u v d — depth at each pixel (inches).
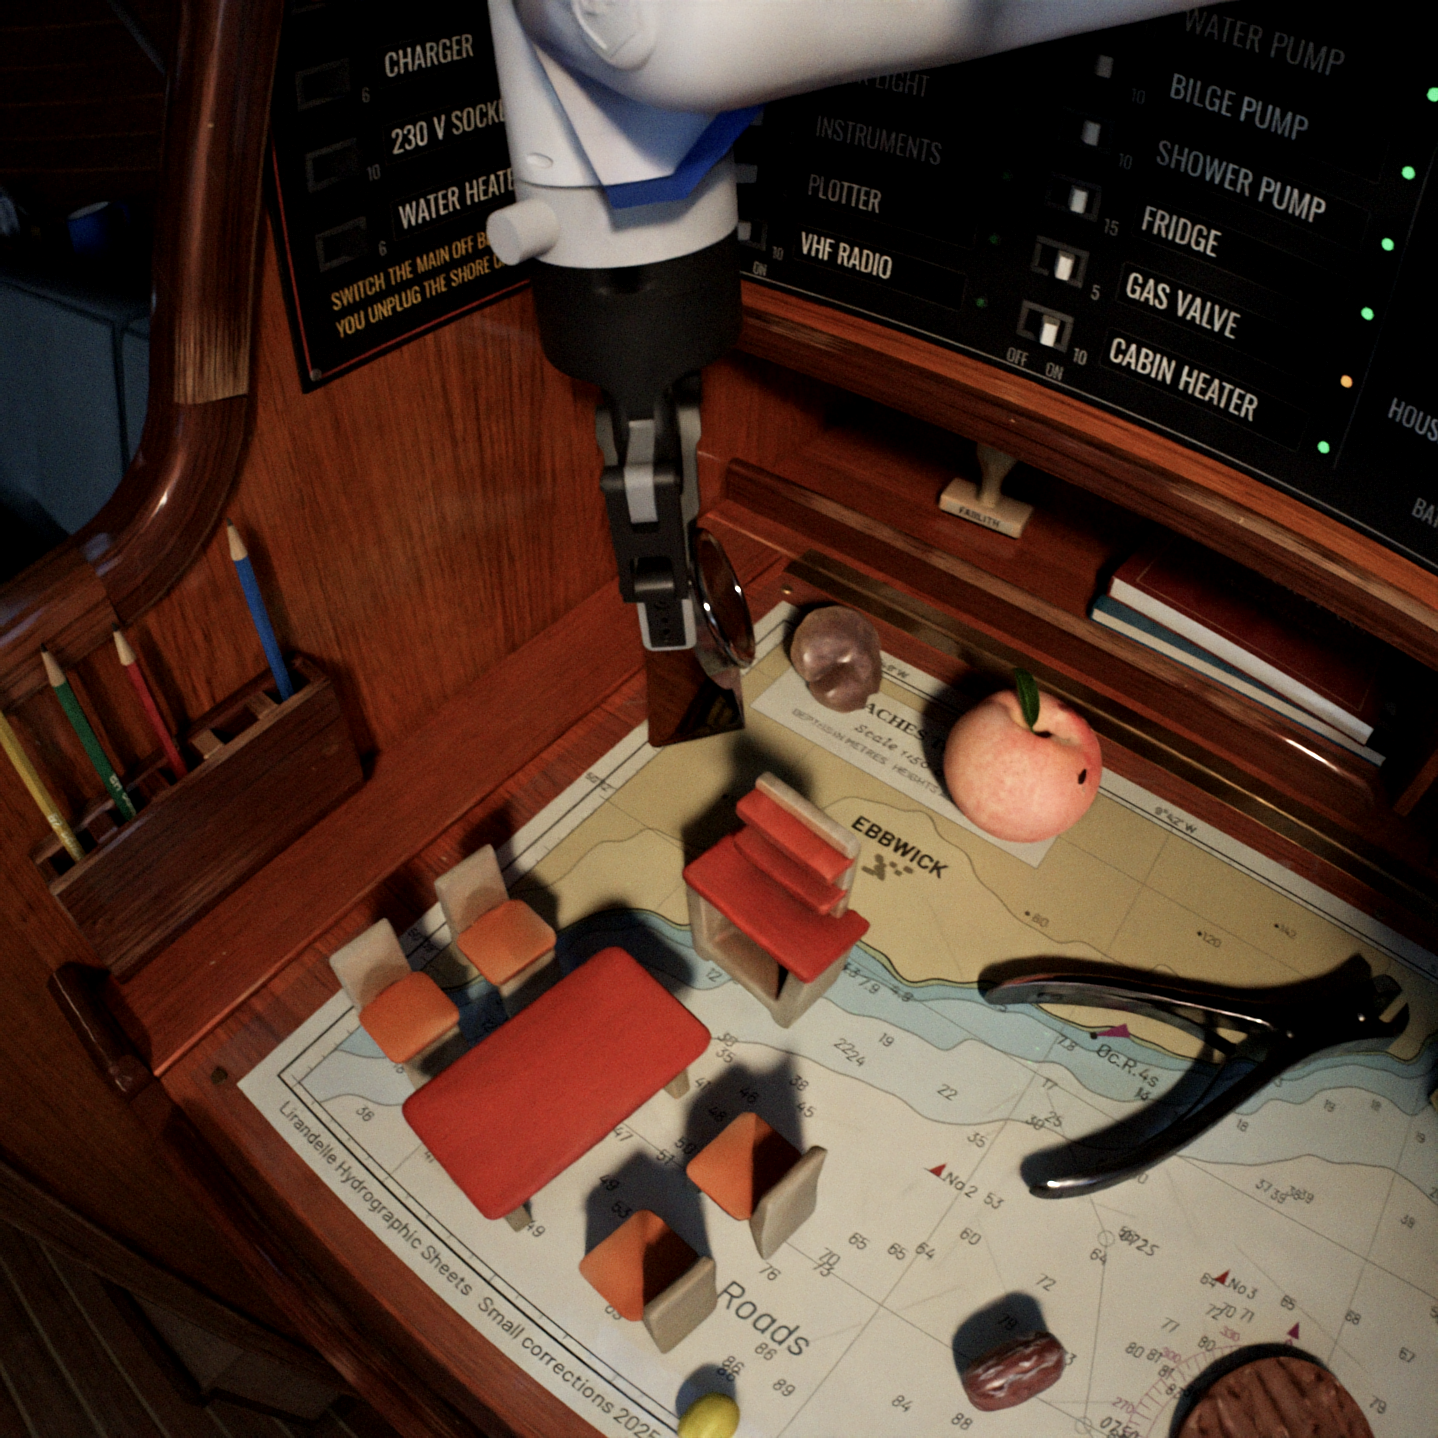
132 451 38.86
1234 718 21.18
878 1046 16.78
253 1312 26.20
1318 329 13.52
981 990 17.55
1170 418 15.98
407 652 20.66
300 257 13.95
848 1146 15.50
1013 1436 12.00
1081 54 13.54
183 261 12.14
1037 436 17.51
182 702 16.25
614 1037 14.46
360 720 20.37
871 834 19.96
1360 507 14.43
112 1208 19.18
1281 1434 11.23
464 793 20.39
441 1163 12.96
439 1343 12.87
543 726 21.75
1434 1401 11.64
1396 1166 14.57
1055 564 26.34
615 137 10.66
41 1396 34.71
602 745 21.42
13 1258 38.90
